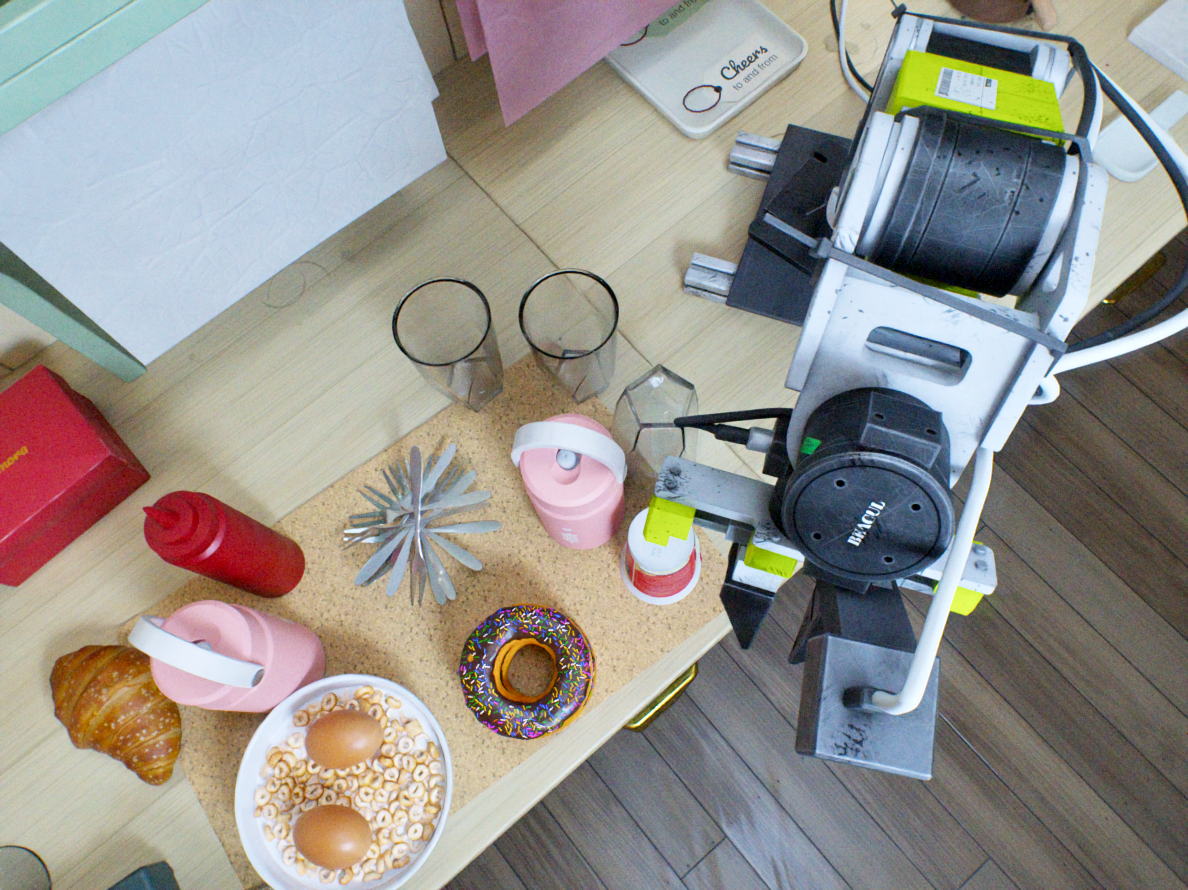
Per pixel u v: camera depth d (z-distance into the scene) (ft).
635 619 2.400
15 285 2.131
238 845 2.278
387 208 2.873
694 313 2.689
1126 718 5.027
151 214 1.893
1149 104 2.827
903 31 1.329
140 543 2.561
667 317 2.690
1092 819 4.874
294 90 1.923
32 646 2.484
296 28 1.815
